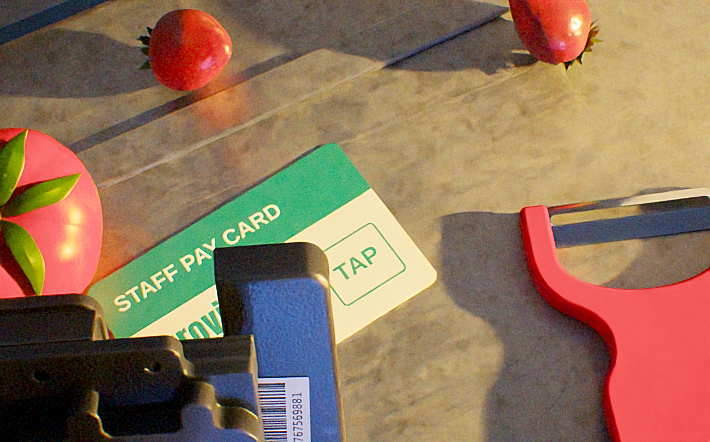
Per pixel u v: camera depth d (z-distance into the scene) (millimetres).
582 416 545
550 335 555
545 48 576
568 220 571
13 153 528
